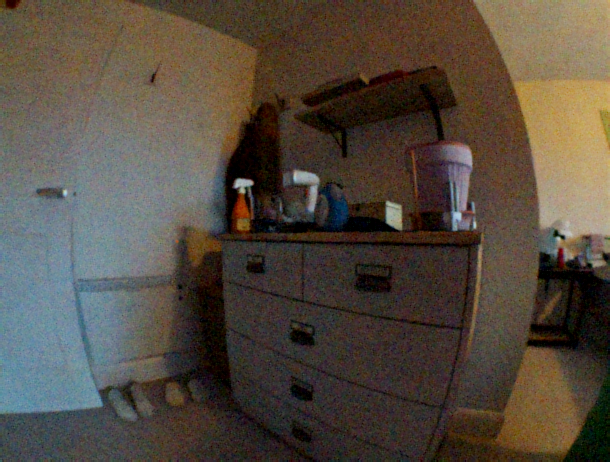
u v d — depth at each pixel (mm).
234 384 964
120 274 1039
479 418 623
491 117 657
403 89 710
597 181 986
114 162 992
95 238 937
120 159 1016
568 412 442
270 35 1471
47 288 619
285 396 737
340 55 1107
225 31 1364
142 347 1025
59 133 624
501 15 787
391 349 500
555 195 1344
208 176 1435
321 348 636
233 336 940
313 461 660
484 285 709
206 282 1433
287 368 727
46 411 474
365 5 962
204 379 1221
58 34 456
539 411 566
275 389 771
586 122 971
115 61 871
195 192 1374
